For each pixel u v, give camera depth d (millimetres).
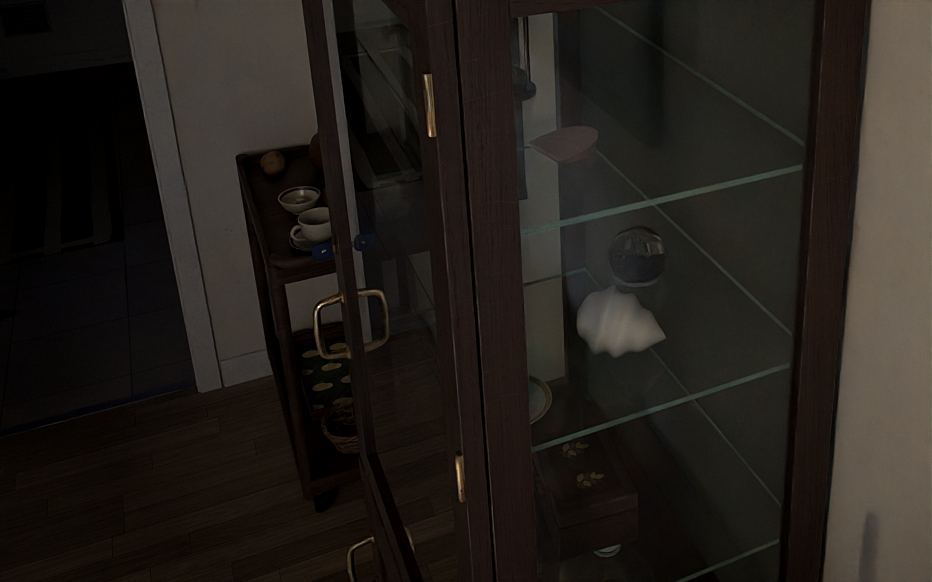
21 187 4159
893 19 907
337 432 2639
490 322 842
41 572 2379
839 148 954
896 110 924
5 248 3716
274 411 2904
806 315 1009
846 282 1042
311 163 2768
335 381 2819
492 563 934
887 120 938
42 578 2363
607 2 792
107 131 4675
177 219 2773
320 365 2884
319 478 2457
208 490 2621
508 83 777
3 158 4409
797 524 1111
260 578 2365
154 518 2533
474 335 842
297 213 2502
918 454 980
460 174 786
